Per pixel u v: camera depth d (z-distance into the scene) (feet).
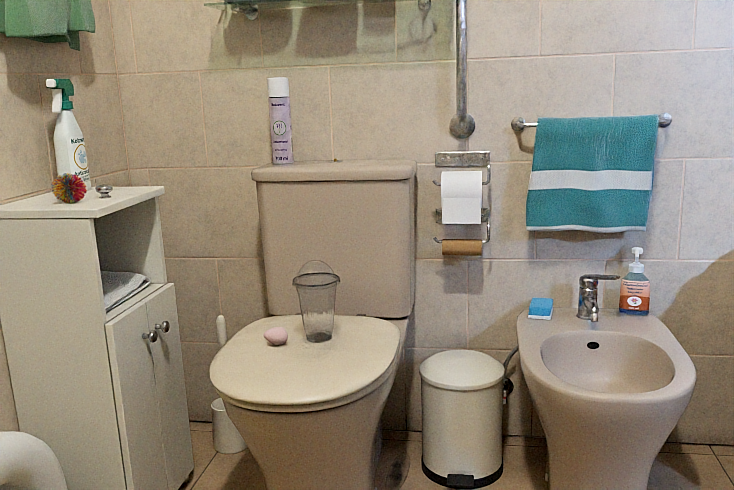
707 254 5.683
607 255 5.814
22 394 4.735
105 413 4.665
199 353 6.654
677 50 5.356
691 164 5.535
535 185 5.523
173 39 5.958
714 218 5.606
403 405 6.445
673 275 5.767
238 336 4.950
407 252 5.495
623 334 5.292
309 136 5.974
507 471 5.777
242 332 5.028
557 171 5.477
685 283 5.767
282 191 5.483
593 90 5.518
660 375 4.940
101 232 5.351
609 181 5.431
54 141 4.928
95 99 5.767
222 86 5.989
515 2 5.453
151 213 5.246
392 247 5.458
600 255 5.823
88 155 5.666
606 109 5.537
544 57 5.518
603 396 4.269
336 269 5.580
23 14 4.447
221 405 6.388
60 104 4.867
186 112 6.097
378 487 5.620
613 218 5.481
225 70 5.957
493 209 5.873
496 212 5.875
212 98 6.029
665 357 4.890
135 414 4.804
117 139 6.116
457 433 5.453
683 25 5.303
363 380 4.180
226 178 6.185
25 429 4.802
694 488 5.444
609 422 4.319
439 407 5.469
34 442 4.194
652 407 4.238
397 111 5.803
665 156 5.552
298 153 6.025
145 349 4.944
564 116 5.601
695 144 5.494
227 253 6.358
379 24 5.657
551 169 5.484
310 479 4.477
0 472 3.871
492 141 5.739
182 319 6.595
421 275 6.114
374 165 5.367
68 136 4.923
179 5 5.880
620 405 4.244
